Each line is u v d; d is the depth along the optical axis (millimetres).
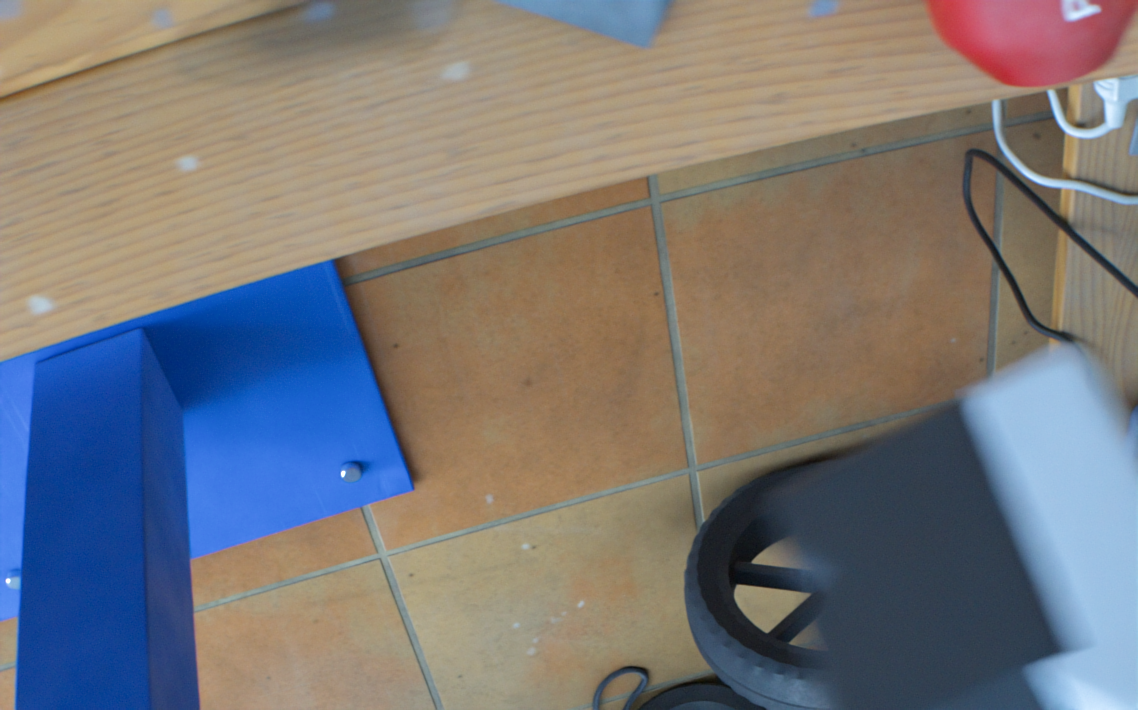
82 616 981
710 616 1392
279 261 236
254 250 233
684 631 1674
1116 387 1230
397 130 223
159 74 205
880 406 1480
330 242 236
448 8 209
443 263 1227
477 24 212
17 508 1287
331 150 223
